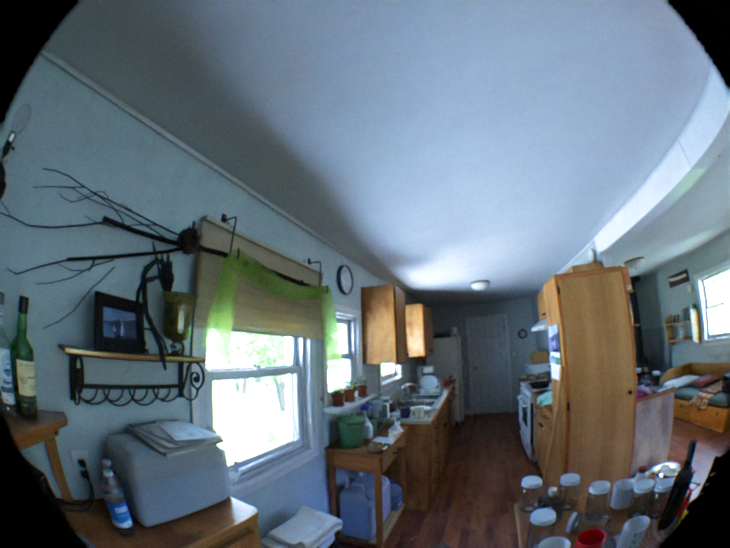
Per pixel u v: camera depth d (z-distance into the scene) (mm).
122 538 287
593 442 1395
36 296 414
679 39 302
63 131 468
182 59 596
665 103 626
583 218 1754
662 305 3456
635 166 1078
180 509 505
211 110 829
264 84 763
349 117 950
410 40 640
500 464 2676
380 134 1048
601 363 1530
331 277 2153
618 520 423
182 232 853
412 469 2072
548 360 4142
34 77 247
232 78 716
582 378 1560
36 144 375
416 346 3715
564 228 1946
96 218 626
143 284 688
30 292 394
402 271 3084
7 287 311
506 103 852
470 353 5499
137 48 496
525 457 2717
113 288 675
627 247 2381
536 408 2441
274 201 1524
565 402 1573
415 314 3832
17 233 351
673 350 3037
